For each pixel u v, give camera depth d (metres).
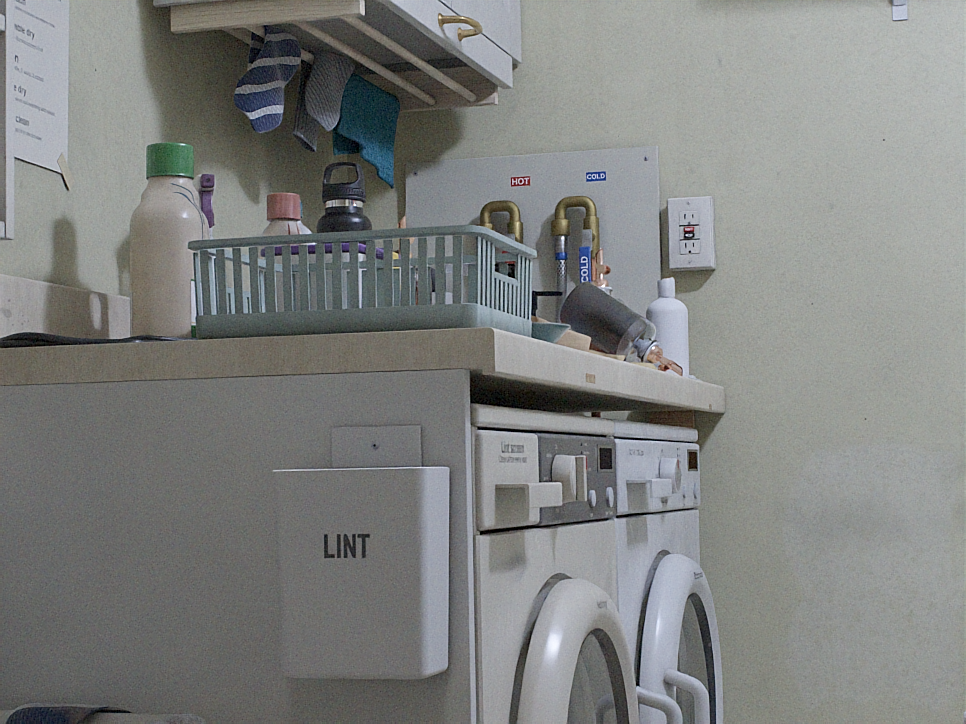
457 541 1.766
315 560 1.712
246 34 2.754
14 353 1.907
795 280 3.049
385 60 3.136
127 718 1.800
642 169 3.115
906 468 2.983
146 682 1.846
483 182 3.190
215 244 1.868
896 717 2.966
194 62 2.686
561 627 1.936
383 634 1.692
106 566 1.865
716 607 3.055
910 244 3.001
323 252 1.844
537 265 3.156
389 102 3.074
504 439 1.864
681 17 3.126
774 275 3.059
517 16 3.174
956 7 3.002
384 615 1.692
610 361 2.247
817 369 3.031
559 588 2.008
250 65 2.601
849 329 3.021
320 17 2.485
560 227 3.109
